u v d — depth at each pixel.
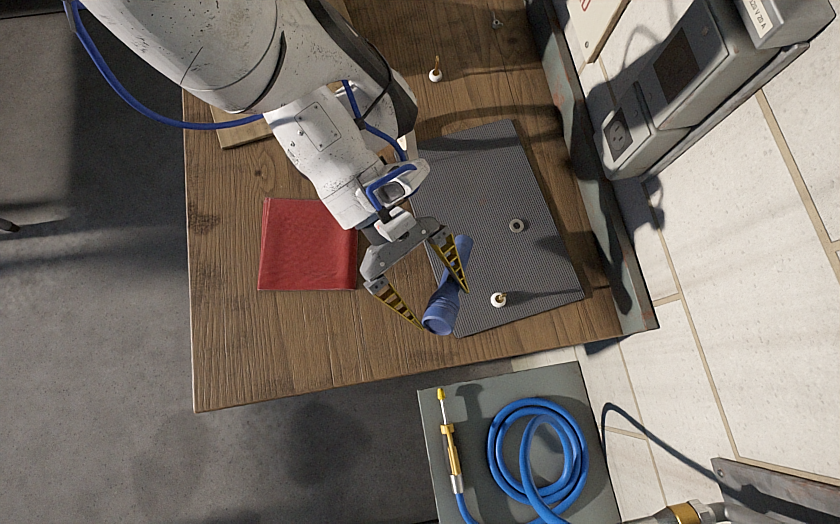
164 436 1.433
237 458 1.420
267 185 0.732
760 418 0.461
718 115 0.436
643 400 0.690
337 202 0.491
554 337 0.673
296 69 0.361
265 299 0.679
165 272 1.583
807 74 0.354
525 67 0.809
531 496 0.525
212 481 1.400
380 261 0.527
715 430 0.534
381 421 1.461
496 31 0.830
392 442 1.444
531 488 0.540
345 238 0.696
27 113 1.748
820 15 0.325
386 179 0.452
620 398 0.766
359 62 0.425
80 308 1.541
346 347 0.662
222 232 0.707
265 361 0.654
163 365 1.494
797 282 0.393
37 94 1.773
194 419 1.449
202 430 1.441
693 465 0.590
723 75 0.379
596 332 0.677
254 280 0.687
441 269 0.695
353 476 1.413
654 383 0.651
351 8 0.837
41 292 1.553
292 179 0.736
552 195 0.739
